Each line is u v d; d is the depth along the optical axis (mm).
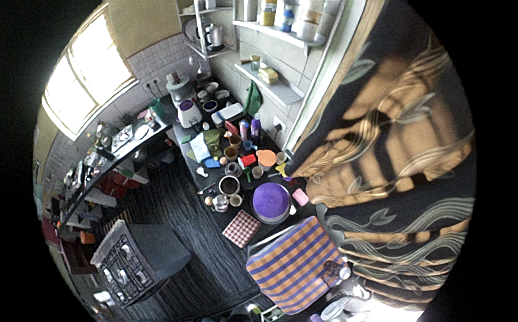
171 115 1211
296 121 729
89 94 600
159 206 1587
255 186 960
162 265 762
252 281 1286
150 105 1042
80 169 795
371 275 442
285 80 607
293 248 700
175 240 1263
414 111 160
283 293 574
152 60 896
